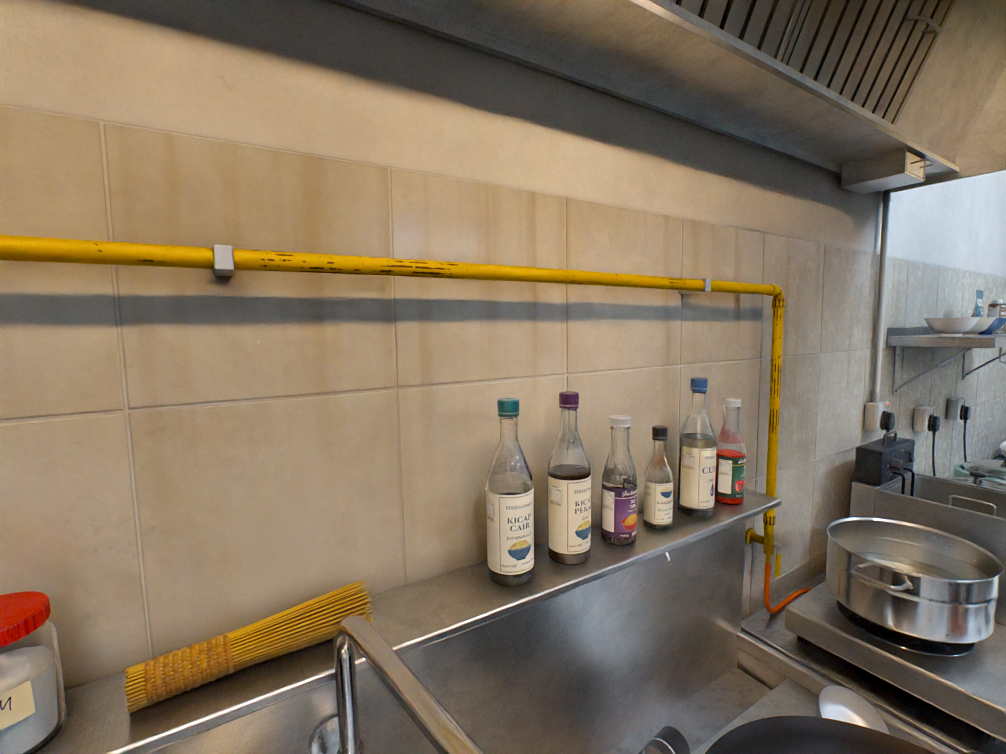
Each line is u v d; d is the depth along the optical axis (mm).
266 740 544
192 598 539
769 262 1120
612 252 847
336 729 578
